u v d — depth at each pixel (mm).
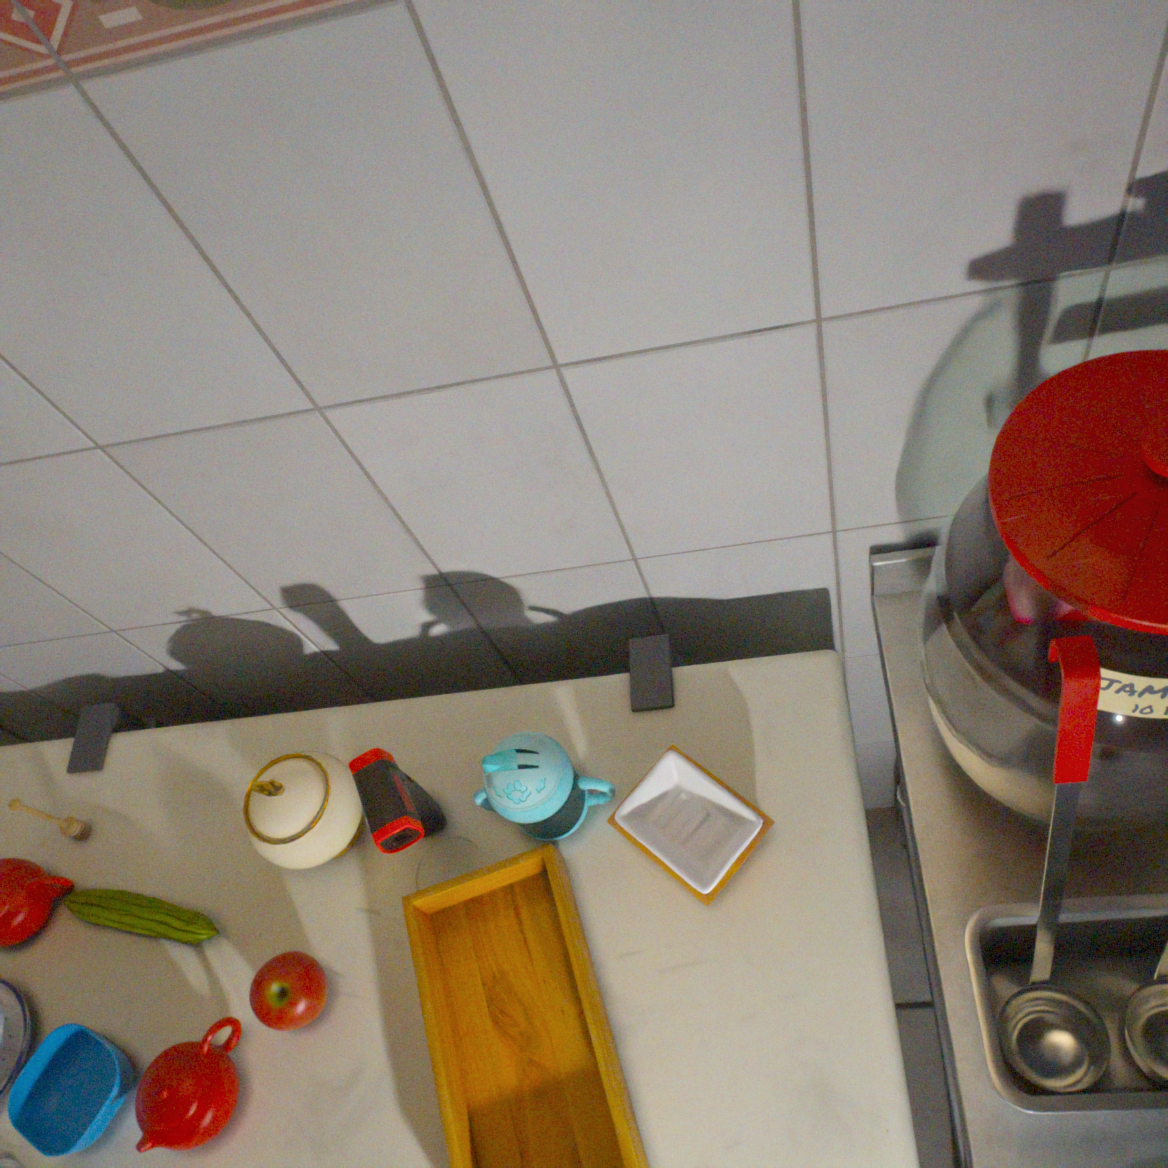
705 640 1213
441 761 1083
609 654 1240
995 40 571
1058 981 869
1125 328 772
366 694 1331
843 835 952
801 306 745
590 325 757
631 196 657
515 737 933
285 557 1031
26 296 721
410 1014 963
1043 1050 844
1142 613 592
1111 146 633
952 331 771
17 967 1080
